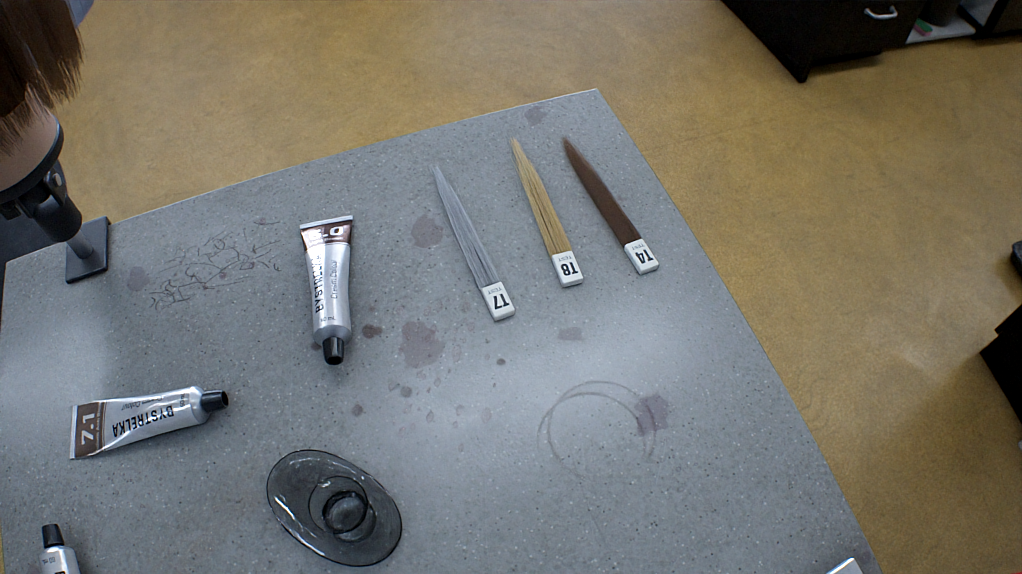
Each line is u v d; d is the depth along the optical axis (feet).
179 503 1.482
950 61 7.185
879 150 6.215
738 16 7.343
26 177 1.410
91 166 6.099
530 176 2.020
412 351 1.718
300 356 1.707
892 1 6.029
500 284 1.797
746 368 1.687
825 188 5.907
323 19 7.291
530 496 1.513
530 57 6.852
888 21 6.292
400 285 1.826
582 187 2.016
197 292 1.812
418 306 1.790
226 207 1.981
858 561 1.396
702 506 1.492
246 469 1.537
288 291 1.815
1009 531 4.064
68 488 1.483
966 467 4.385
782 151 6.156
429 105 6.443
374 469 1.546
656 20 7.272
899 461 4.451
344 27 7.189
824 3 5.885
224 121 6.380
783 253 5.493
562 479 1.535
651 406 1.634
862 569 1.384
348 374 1.681
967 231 5.659
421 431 1.600
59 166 6.104
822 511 1.470
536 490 1.521
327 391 1.655
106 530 1.431
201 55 7.008
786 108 6.502
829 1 5.805
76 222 1.725
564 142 2.110
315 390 1.656
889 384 4.804
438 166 2.061
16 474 1.491
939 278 5.356
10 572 1.343
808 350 4.984
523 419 1.618
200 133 6.296
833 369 4.889
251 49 7.023
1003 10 6.770
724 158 6.084
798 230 5.630
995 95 6.874
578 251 1.888
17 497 1.456
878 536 4.149
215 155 6.122
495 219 1.949
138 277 1.840
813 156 6.132
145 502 1.478
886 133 6.361
